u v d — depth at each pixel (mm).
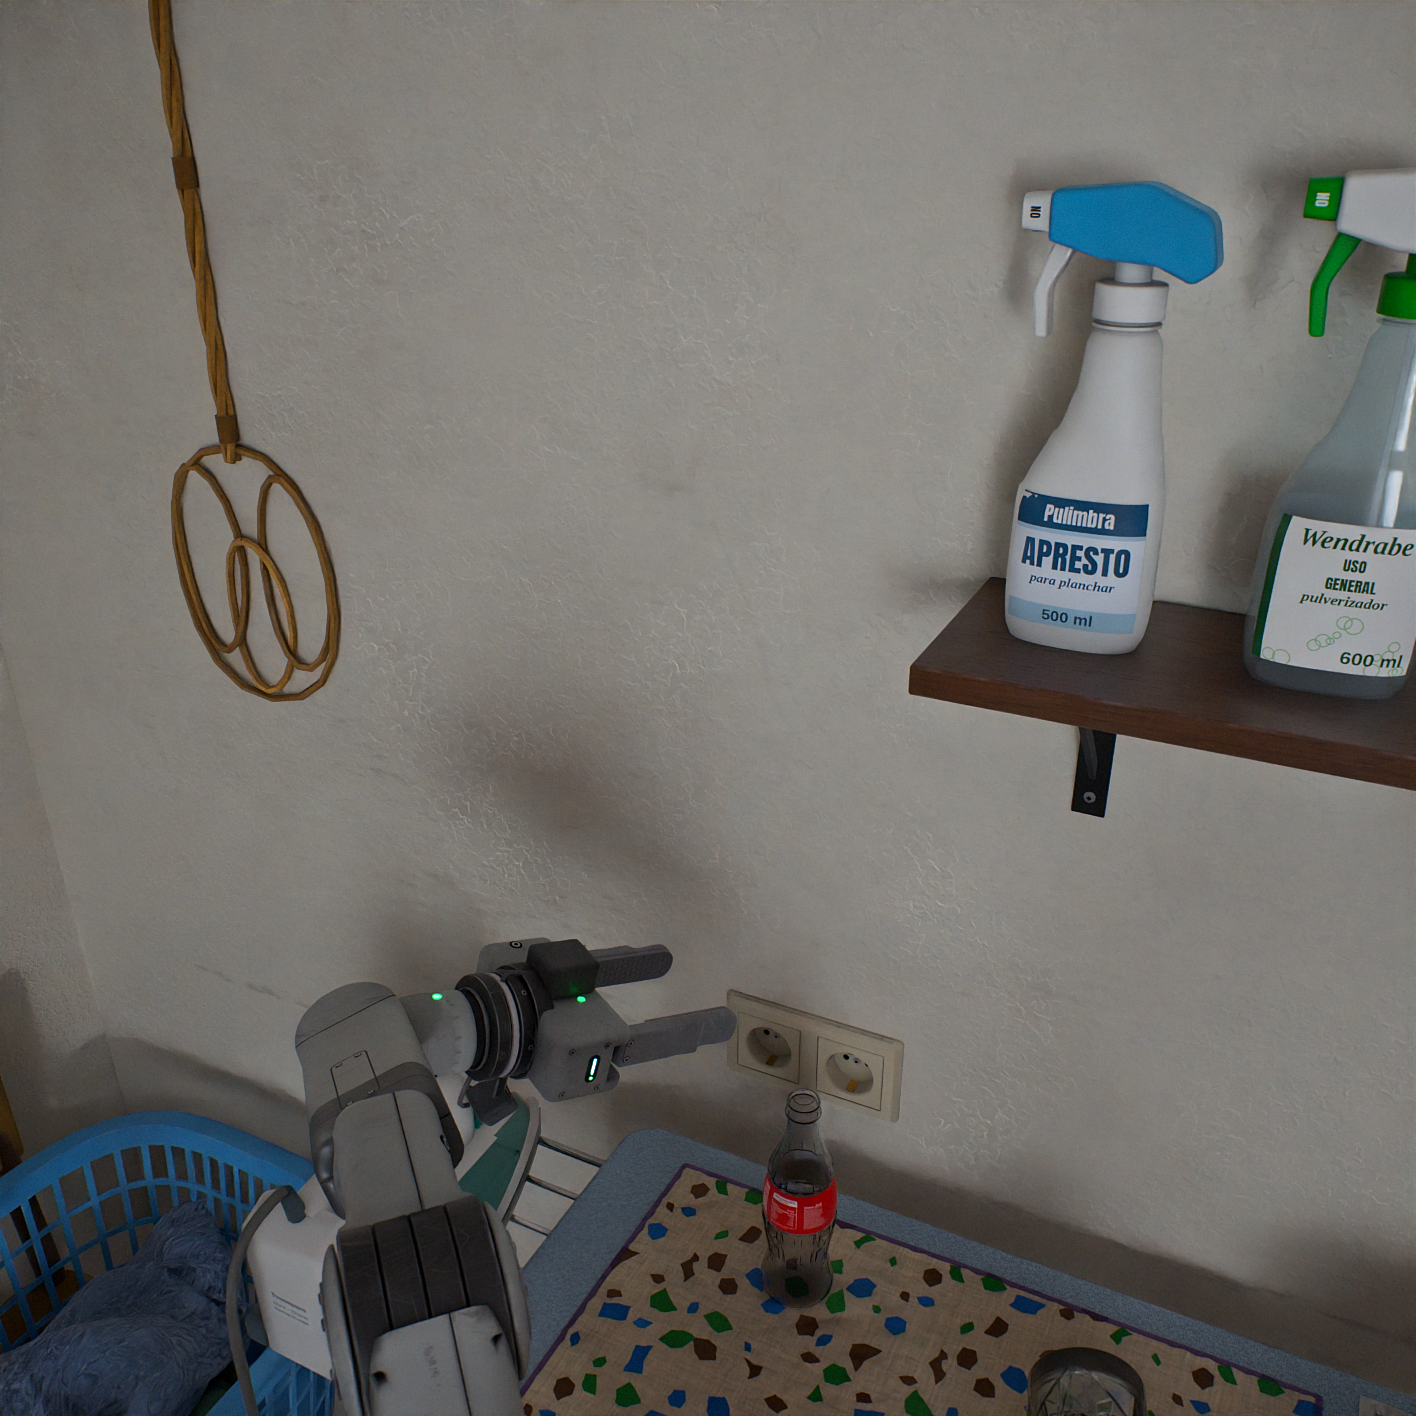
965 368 780
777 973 1040
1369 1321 918
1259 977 851
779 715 940
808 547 876
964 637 730
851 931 989
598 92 815
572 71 817
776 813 977
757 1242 972
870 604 872
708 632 940
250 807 1263
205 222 999
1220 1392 855
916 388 798
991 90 712
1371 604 628
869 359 805
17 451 1210
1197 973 871
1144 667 690
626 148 821
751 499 881
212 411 1076
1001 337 763
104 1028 1565
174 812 1323
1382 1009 821
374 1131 524
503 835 1119
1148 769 829
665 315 855
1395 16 618
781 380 837
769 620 912
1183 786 823
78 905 1480
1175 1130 928
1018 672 685
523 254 885
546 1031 757
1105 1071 935
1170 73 670
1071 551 686
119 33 965
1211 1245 954
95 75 991
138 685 1267
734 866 1016
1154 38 667
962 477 808
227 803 1277
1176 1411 843
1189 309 711
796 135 770
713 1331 902
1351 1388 857
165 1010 1484
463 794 1121
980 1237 1054
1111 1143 958
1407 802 763
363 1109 538
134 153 1004
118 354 1099
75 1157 1338
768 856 997
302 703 1169
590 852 1080
